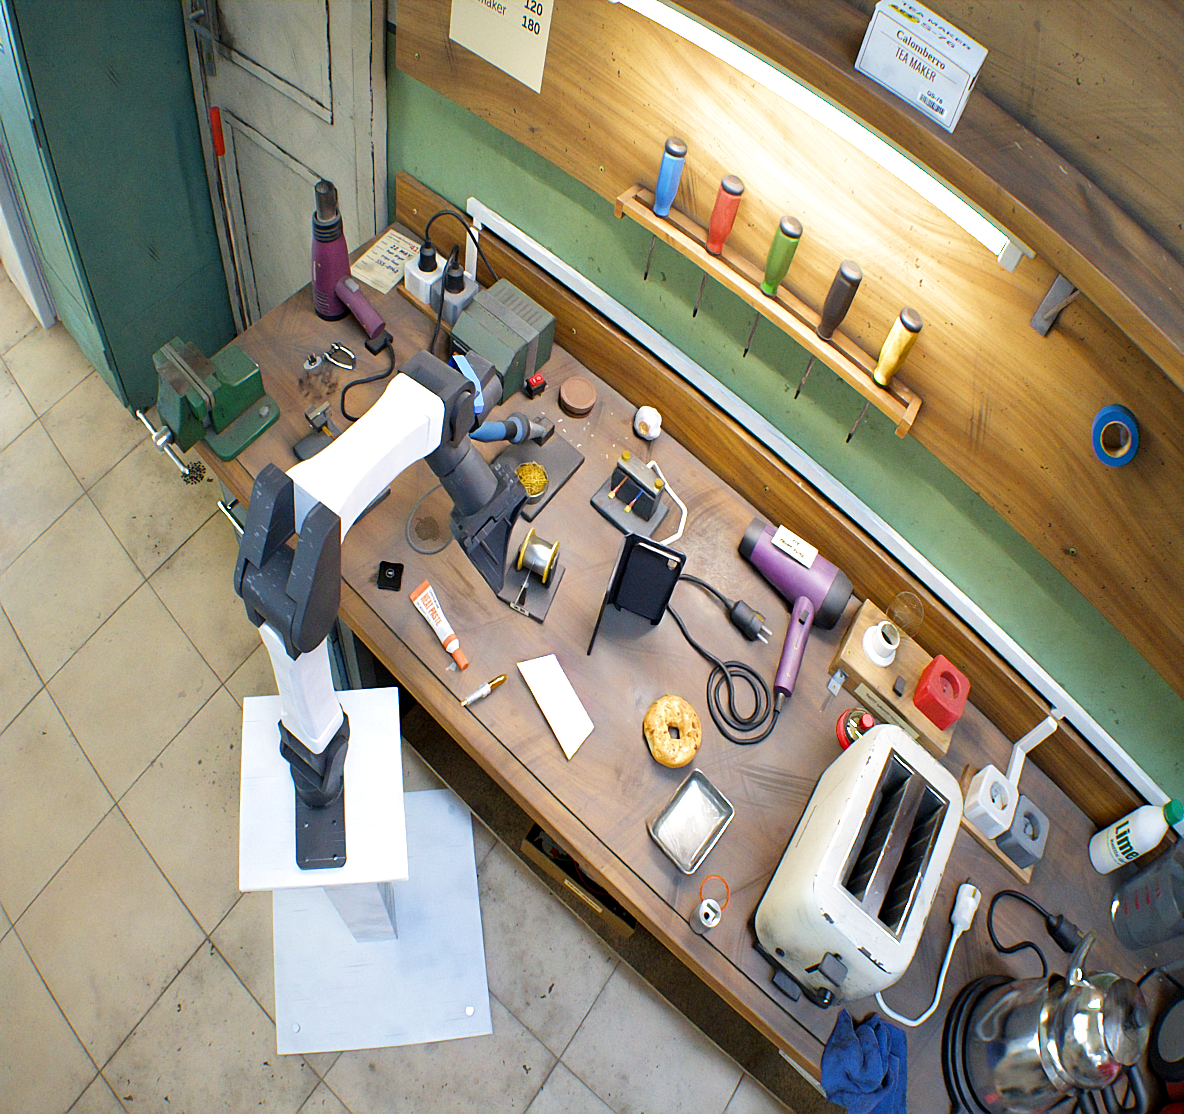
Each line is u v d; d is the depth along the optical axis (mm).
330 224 1165
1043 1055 718
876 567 1148
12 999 1348
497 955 1665
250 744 965
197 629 1897
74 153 1513
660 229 1003
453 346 1250
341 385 1232
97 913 1501
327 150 1467
